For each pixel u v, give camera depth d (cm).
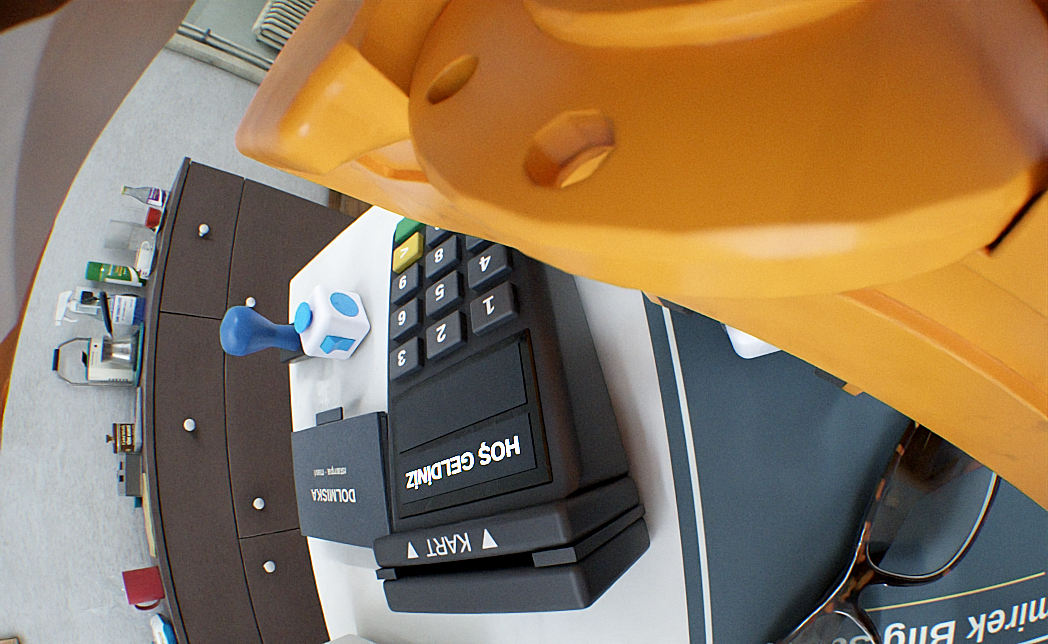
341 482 21.0
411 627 21.1
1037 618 6.6
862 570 9.1
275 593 84.6
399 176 7.3
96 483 65.7
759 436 12.4
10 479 41.6
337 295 20.9
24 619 36.6
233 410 84.4
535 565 9.7
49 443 53.9
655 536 14.2
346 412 23.7
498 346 12.4
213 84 93.8
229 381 84.2
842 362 5.3
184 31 71.5
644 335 14.4
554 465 10.7
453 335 13.3
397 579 12.6
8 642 29.3
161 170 82.5
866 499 10.5
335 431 21.2
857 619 9.1
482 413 12.2
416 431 13.8
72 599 51.7
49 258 51.6
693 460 13.5
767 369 12.2
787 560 11.8
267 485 89.7
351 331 21.1
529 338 11.9
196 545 69.7
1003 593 7.6
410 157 6.2
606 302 15.1
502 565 11.0
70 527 56.3
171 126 82.2
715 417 13.1
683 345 13.6
